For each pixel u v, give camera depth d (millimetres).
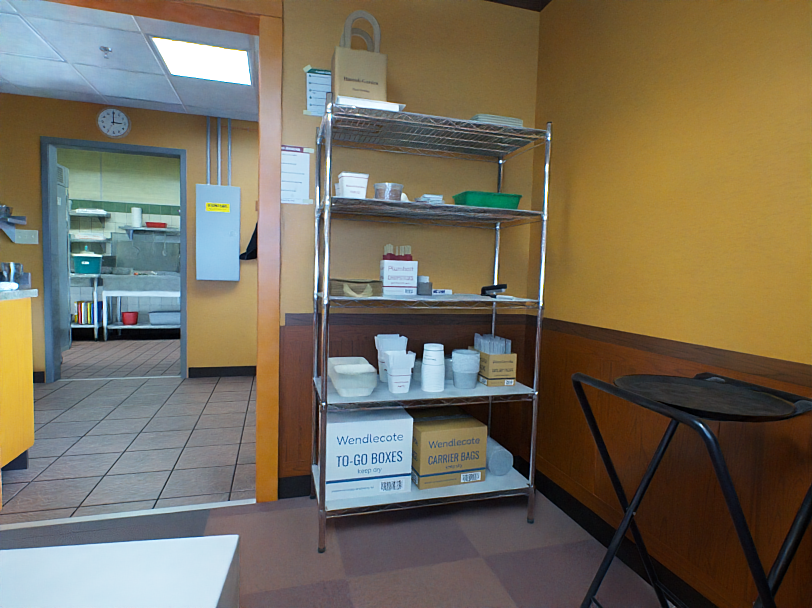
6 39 2801
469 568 1599
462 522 1895
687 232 1418
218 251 4115
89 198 6485
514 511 1996
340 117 1687
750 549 836
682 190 1437
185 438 2736
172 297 6871
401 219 2113
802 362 1106
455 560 1642
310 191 1992
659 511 1511
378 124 1781
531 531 1843
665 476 1489
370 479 1770
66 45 2856
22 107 3736
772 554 1168
